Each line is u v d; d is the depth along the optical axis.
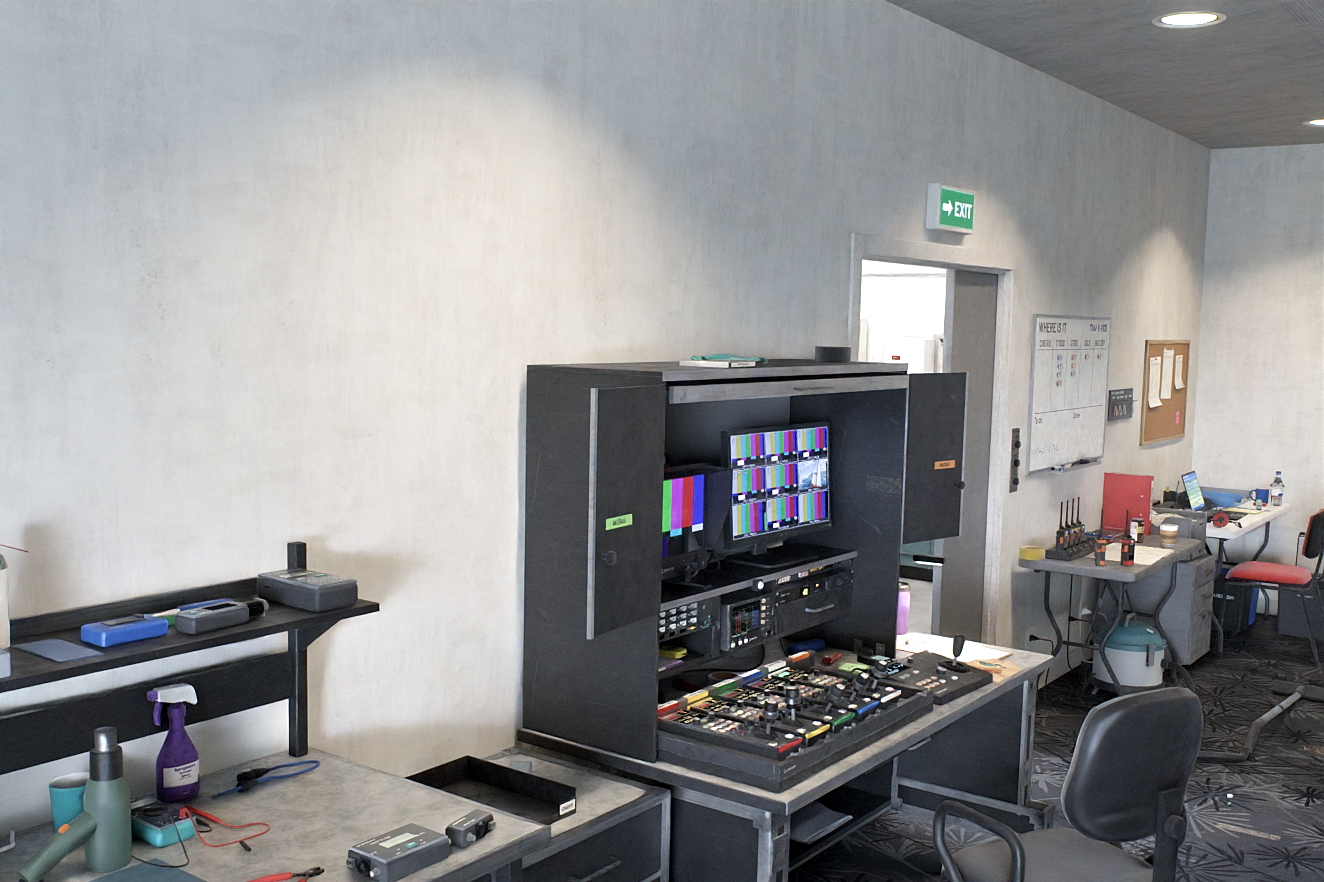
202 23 2.546
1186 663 6.890
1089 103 6.587
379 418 2.987
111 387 2.452
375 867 2.171
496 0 3.184
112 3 2.393
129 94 2.435
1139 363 7.586
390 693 3.078
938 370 9.723
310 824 2.414
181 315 2.559
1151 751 2.937
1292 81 6.115
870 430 4.193
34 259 2.314
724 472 3.604
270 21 2.670
